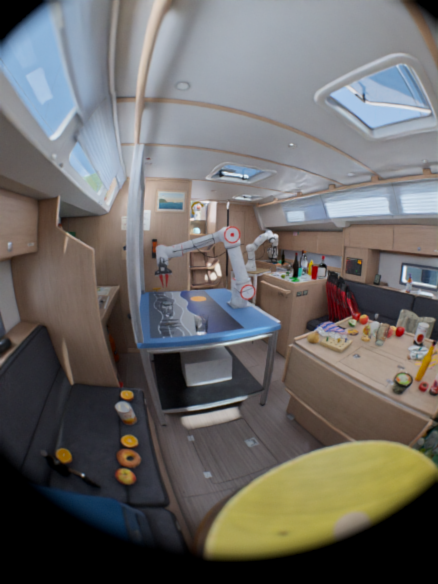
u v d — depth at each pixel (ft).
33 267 2.207
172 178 6.538
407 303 4.388
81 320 2.665
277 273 8.514
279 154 4.355
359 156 3.574
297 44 1.041
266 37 1.017
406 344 2.644
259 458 2.339
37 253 2.245
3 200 1.093
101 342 2.822
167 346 3.184
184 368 4.256
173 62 1.401
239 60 1.440
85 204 3.725
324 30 0.719
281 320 7.069
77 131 1.571
